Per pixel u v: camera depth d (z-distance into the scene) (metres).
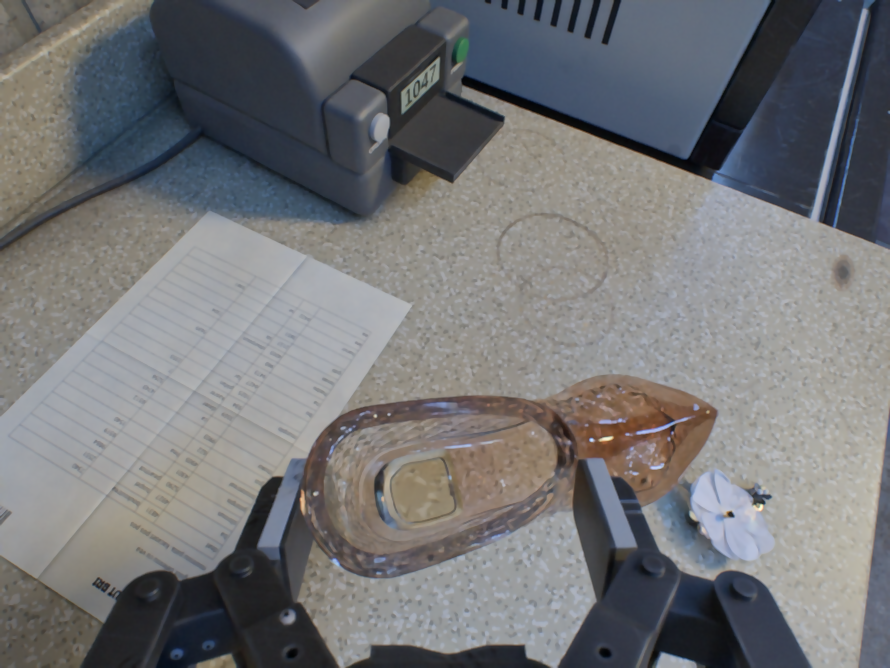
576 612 0.305
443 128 0.414
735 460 0.354
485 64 0.579
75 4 0.406
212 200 0.434
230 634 0.132
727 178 0.568
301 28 0.344
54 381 0.351
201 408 0.349
